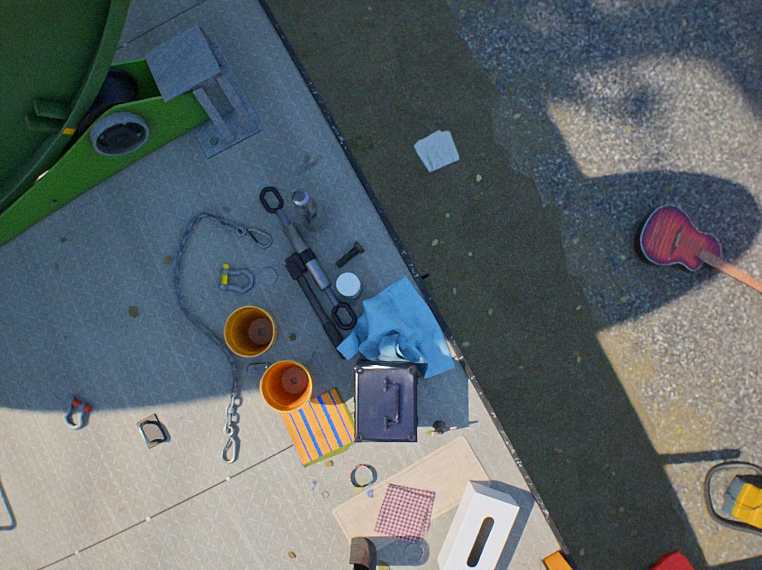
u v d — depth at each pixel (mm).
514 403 2239
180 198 1332
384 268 1312
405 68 2387
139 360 1292
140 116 1149
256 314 1253
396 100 2372
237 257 1316
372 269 1312
